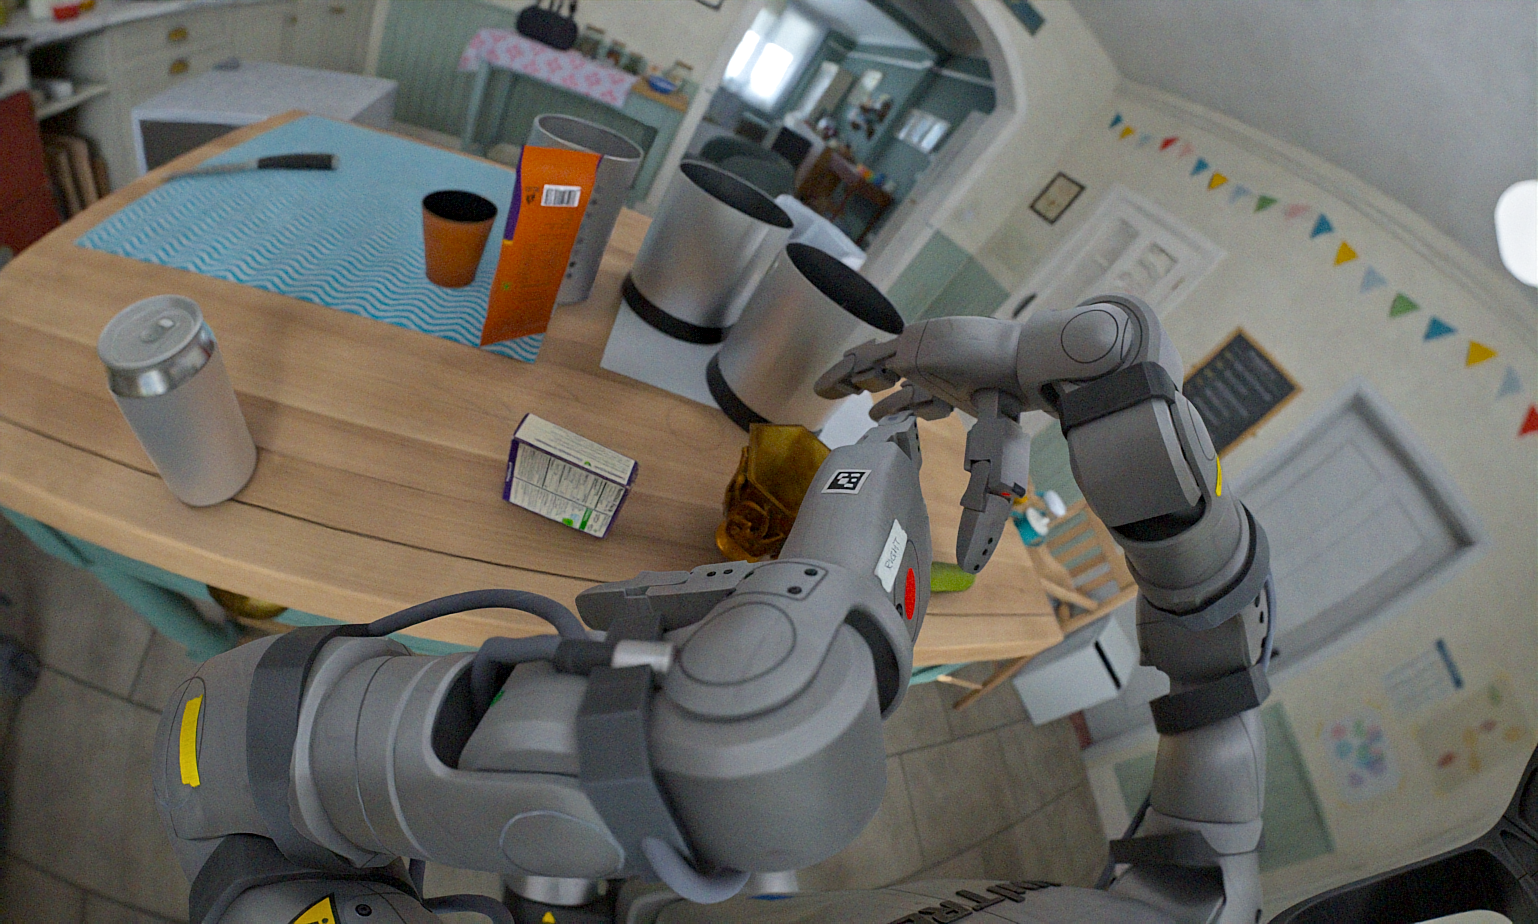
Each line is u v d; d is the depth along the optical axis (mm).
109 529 126
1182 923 110
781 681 82
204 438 150
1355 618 997
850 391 328
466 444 318
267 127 371
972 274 3306
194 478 153
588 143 433
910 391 328
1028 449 222
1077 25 1918
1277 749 1049
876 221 4709
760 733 74
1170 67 1627
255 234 286
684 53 2051
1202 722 162
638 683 85
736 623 98
